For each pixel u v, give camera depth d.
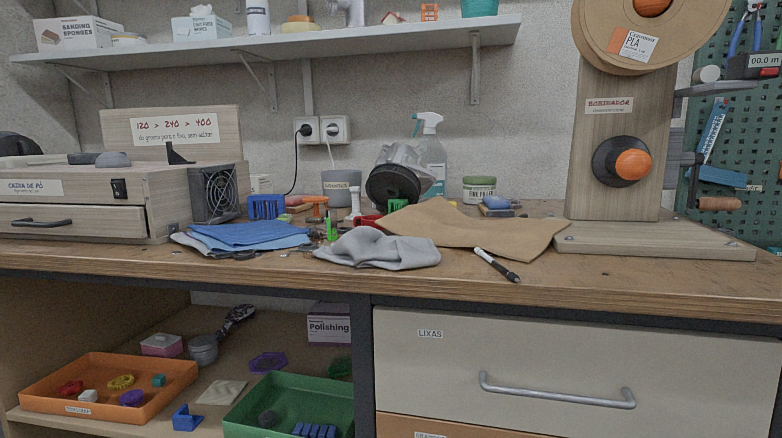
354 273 0.552
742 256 0.564
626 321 0.518
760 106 0.962
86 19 1.157
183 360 0.958
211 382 0.935
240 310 1.236
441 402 0.596
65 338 0.968
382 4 1.127
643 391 0.525
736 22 0.939
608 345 0.523
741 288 0.473
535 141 1.110
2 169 0.832
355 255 0.558
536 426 0.569
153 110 1.002
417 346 0.586
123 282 0.696
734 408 0.504
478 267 0.563
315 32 0.967
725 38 0.950
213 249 0.632
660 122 0.693
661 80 0.680
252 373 0.963
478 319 0.556
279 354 1.040
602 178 0.719
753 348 0.485
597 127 0.716
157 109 0.999
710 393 0.506
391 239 0.638
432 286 0.529
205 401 0.862
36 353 0.907
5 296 0.846
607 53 0.620
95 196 0.725
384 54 1.154
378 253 0.612
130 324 1.144
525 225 0.724
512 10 1.057
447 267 0.566
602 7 0.609
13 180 0.760
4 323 0.846
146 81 1.348
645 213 0.728
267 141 1.293
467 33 0.941
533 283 0.500
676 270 0.536
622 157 0.643
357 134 1.221
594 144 0.723
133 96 1.371
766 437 0.502
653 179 0.714
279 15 1.200
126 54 1.102
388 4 1.123
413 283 0.534
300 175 1.292
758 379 0.490
